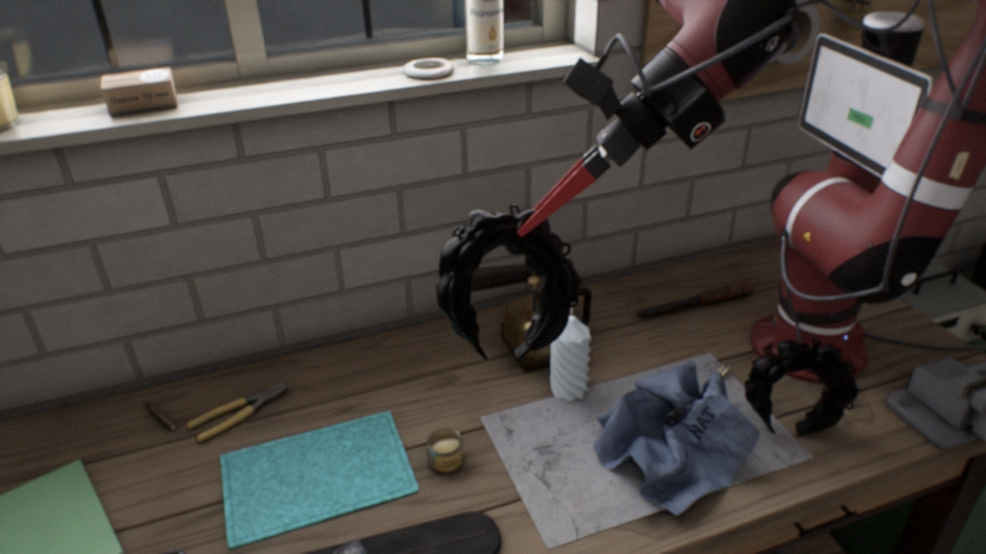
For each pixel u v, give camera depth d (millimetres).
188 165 1194
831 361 1131
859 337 1345
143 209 1203
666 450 1174
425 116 1299
